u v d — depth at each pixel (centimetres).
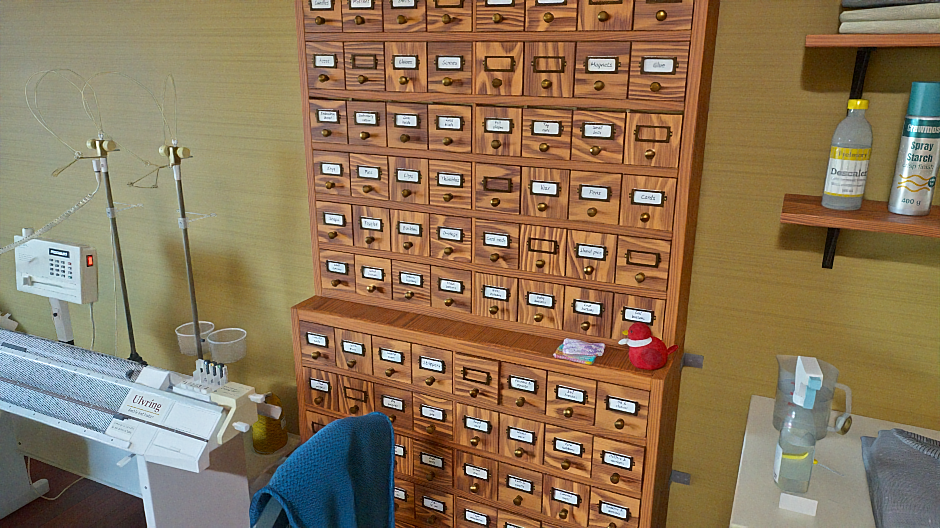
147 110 215.4
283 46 187.4
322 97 168.4
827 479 126.8
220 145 206.5
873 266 140.6
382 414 124.4
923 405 143.7
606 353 149.0
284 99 192.0
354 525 106.3
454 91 150.4
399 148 160.2
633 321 146.7
